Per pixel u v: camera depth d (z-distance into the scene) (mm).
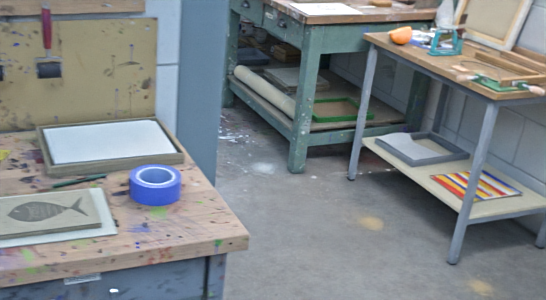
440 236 2957
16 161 1569
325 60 4455
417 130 3628
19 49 1648
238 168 3513
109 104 1793
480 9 3075
